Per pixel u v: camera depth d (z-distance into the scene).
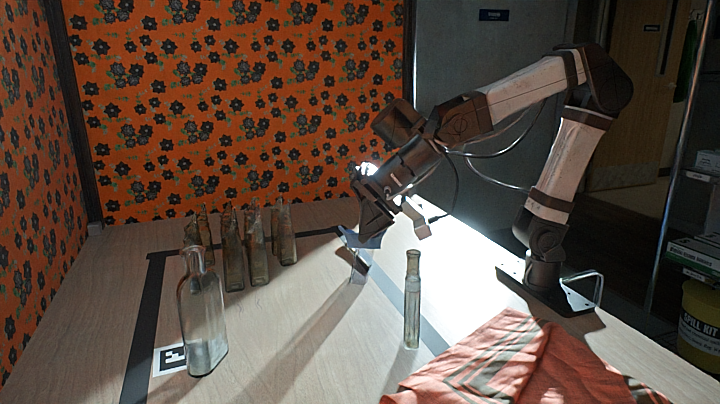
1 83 0.719
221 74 1.173
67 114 1.054
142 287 0.867
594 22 3.931
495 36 2.445
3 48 0.743
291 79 1.239
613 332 0.713
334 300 0.814
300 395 0.588
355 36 1.267
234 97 1.200
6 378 0.622
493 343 0.685
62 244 0.918
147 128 1.148
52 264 0.849
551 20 2.558
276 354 0.669
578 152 0.751
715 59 3.075
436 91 2.399
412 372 0.628
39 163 0.843
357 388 0.599
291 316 0.765
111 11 1.052
